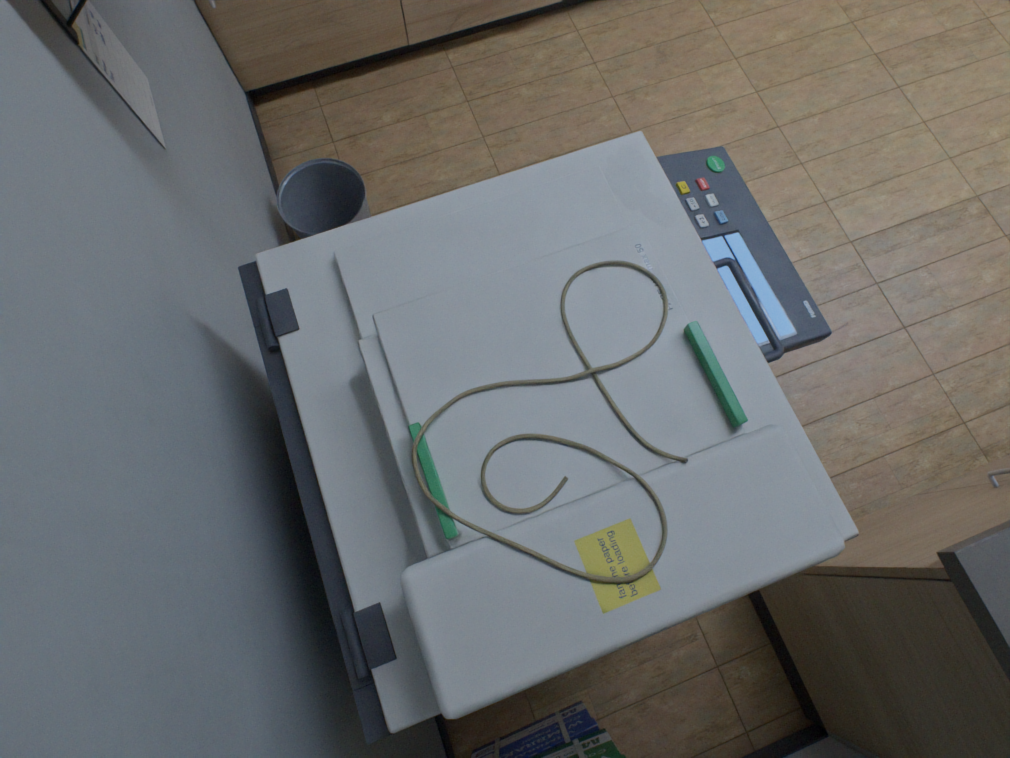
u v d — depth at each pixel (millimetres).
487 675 543
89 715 399
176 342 757
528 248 766
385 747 1018
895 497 1777
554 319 669
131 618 478
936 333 1940
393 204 2075
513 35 2311
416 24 2095
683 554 576
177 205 951
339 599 677
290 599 829
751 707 1603
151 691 470
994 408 1864
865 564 1113
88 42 815
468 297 677
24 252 510
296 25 1935
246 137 1816
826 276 2000
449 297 677
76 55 768
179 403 703
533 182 821
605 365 645
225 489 745
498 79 2245
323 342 747
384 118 2186
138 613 489
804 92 2235
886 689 1167
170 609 535
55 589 409
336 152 2141
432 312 671
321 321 756
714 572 571
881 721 1227
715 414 637
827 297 1976
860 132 2181
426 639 552
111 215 702
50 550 417
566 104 2211
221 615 623
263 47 1963
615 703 1604
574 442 622
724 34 2319
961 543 894
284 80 2190
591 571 570
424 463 601
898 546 1150
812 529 584
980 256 2027
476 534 597
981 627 867
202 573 615
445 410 636
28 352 469
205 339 862
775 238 889
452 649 549
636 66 2268
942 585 914
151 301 727
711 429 632
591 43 2301
